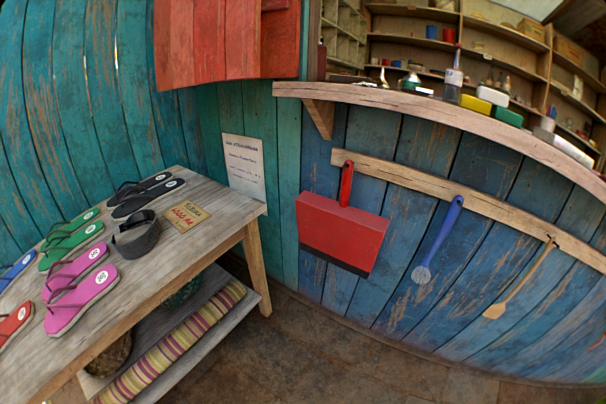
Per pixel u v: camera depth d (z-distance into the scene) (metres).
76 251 0.325
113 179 0.594
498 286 0.393
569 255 0.227
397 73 1.861
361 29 1.480
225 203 0.535
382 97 0.284
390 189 0.476
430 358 0.645
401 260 0.550
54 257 0.271
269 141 0.613
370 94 0.292
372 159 0.449
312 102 0.370
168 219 0.462
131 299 0.269
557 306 0.266
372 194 0.509
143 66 0.527
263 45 0.409
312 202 0.536
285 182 0.657
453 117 0.238
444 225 0.379
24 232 0.270
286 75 0.437
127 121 0.571
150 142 0.691
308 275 0.835
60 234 0.340
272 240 0.856
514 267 0.349
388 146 0.430
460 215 0.398
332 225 0.528
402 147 0.414
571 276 0.226
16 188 0.225
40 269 0.226
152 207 0.506
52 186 0.367
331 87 0.320
